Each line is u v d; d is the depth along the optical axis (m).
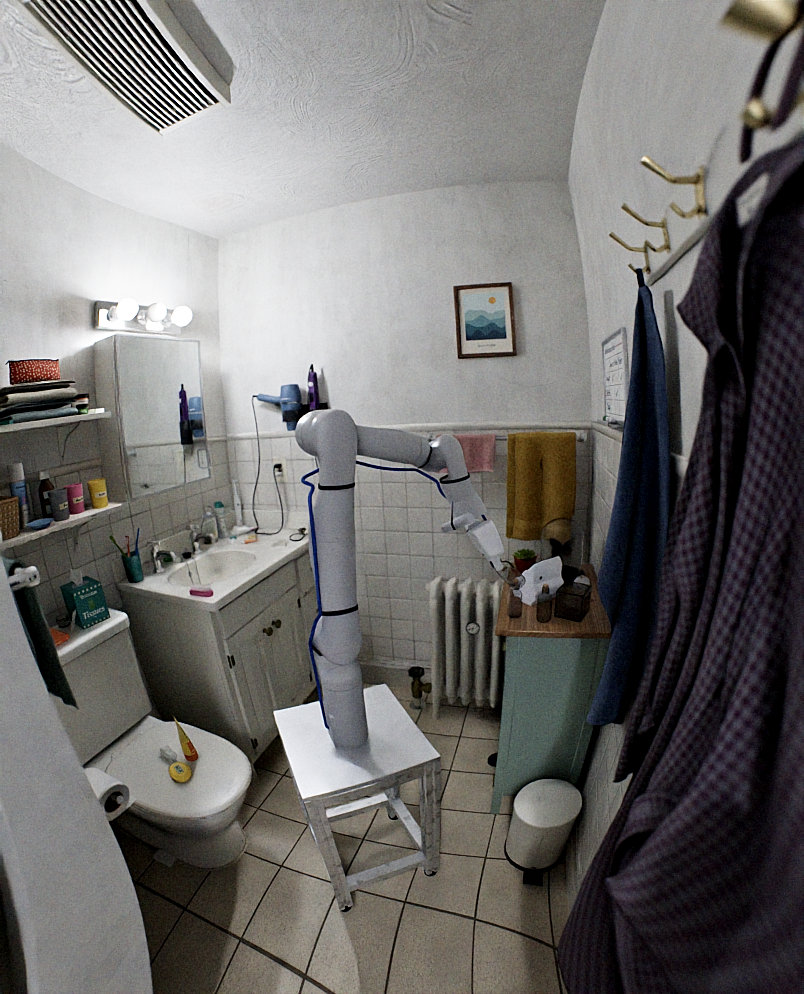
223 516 1.918
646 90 0.480
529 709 1.111
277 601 1.626
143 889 0.925
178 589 1.344
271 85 0.805
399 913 0.863
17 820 0.391
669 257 0.486
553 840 0.903
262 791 1.366
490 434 1.634
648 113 0.476
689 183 0.341
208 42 0.694
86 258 1.154
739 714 0.231
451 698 1.778
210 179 1.240
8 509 0.843
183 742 0.996
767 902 0.219
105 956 0.491
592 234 1.134
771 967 0.219
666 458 0.609
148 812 0.820
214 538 1.681
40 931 0.424
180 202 1.362
